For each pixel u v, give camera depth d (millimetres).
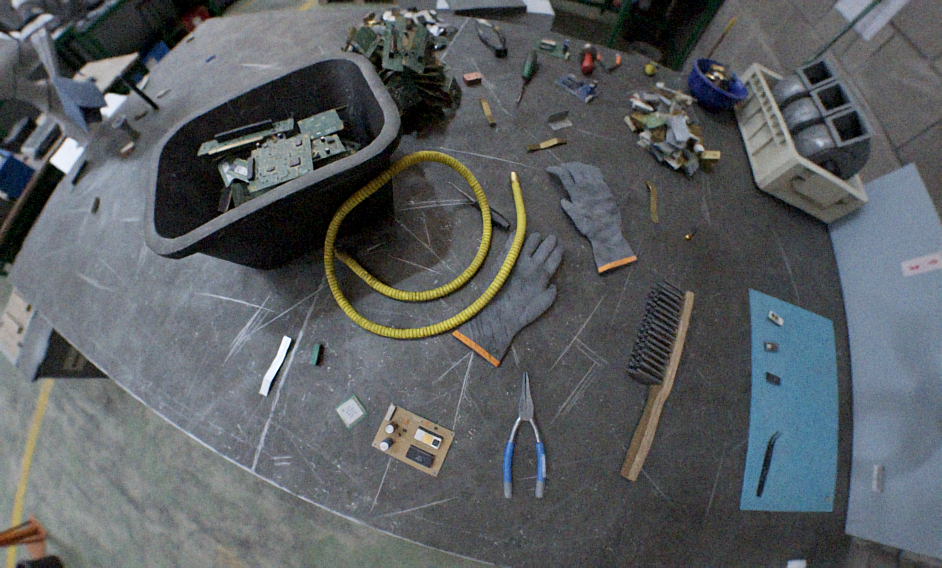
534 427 359
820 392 365
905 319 293
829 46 536
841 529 282
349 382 384
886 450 268
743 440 351
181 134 327
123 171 524
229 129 367
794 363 384
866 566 284
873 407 313
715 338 403
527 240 420
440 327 394
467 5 956
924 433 218
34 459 967
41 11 278
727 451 347
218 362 388
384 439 345
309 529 1012
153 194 282
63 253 452
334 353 396
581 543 317
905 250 307
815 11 612
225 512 1010
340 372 388
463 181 489
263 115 378
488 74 589
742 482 330
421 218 465
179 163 338
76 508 917
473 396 380
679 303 392
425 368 391
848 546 269
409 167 499
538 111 550
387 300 421
